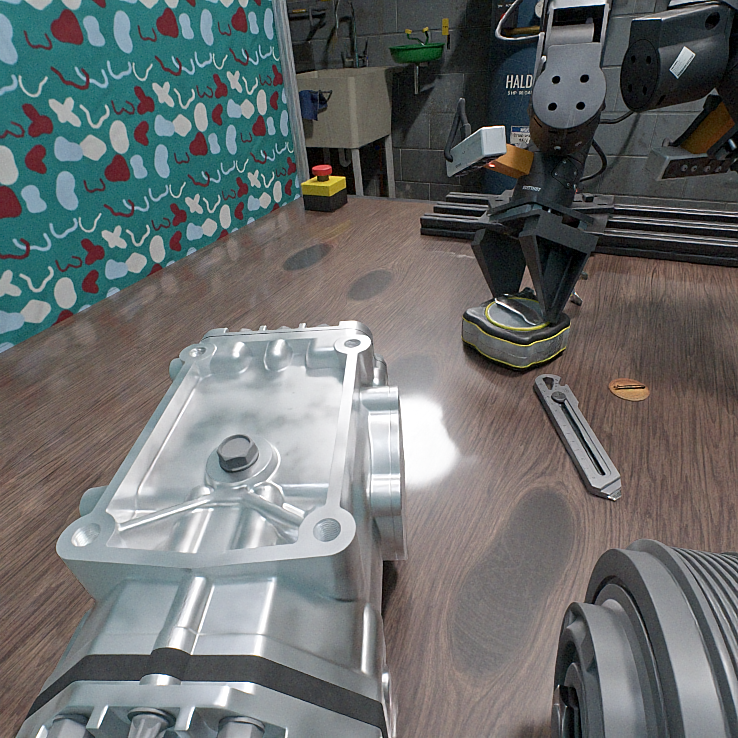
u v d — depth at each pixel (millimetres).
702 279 640
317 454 230
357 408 264
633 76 433
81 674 154
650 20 397
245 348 300
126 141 701
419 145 3039
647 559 167
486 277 573
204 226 866
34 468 436
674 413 436
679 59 397
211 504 209
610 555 189
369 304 648
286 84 969
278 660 157
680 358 502
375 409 274
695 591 141
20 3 552
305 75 2914
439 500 375
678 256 685
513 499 371
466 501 372
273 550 176
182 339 607
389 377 511
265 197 995
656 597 145
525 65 2073
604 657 150
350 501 220
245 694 144
